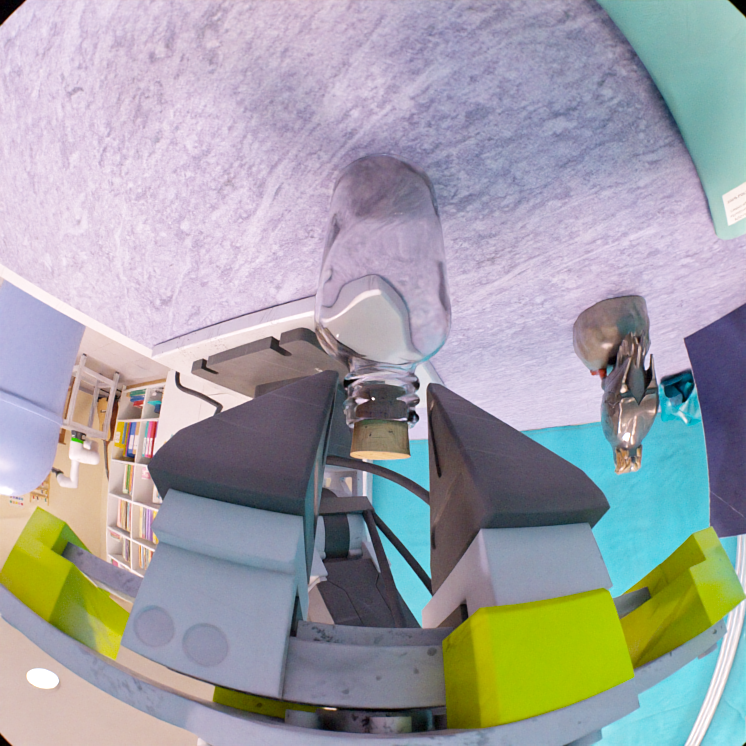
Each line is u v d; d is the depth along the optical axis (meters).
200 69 0.061
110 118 0.066
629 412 0.163
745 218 0.070
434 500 0.077
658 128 0.065
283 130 0.091
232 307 0.202
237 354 0.224
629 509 0.439
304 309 0.190
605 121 0.072
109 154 0.081
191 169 0.101
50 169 0.073
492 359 0.274
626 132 0.073
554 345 0.244
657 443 0.451
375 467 0.216
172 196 0.112
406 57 0.065
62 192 0.088
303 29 0.055
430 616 0.062
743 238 0.092
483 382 0.328
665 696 0.235
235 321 0.212
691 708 0.176
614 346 0.177
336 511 0.232
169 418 2.068
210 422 0.059
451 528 0.061
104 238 0.126
